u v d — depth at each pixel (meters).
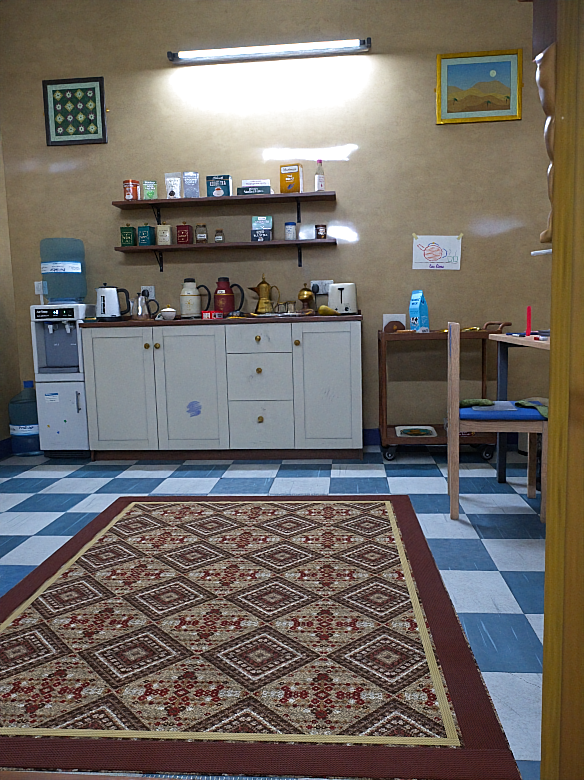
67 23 3.959
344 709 1.369
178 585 2.026
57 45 3.981
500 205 3.847
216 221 4.022
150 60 3.939
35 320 3.811
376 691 1.430
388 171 3.884
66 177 4.079
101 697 1.437
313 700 1.403
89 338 3.729
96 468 3.665
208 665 1.556
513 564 2.126
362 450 3.676
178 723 1.337
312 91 3.869
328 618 1.779
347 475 3.351
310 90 3.870
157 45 3.923
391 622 1.746
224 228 4.022
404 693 1.420
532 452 2.829
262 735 1.289
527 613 1.783
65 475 3.520
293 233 3.830
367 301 3.993
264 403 3.676
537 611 1.793
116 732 1.311
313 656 1.584
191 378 3.708
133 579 2.083
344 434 3.662
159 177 4.022
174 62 3.896
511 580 2.002
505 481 3.118
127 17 3.920
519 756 1.214
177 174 3.938
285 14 3.830
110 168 4.044
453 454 2.565
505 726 1.303
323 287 3.979
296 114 3.895
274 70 3.876
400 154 3.866
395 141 3.859
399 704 1.381
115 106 3.994
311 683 1.468
